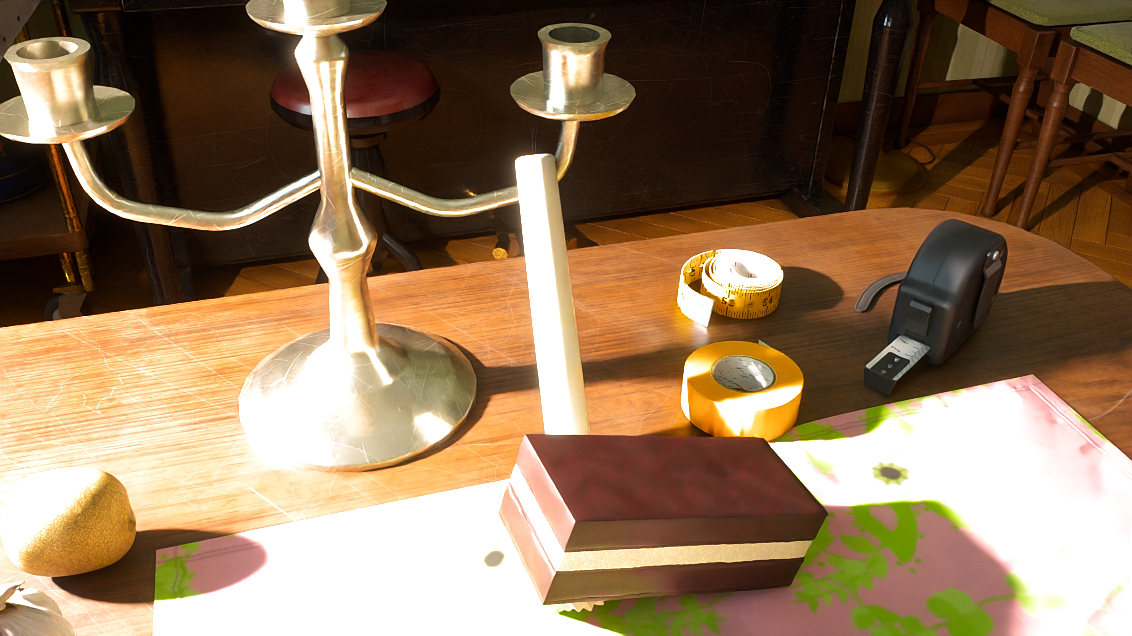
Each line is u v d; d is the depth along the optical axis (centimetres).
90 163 44.2
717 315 60.8
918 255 56.1
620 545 37.1
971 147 269.1
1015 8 215.9
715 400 50.3
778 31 208.7
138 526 45.2
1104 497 48.3
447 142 199.3
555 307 47.0
